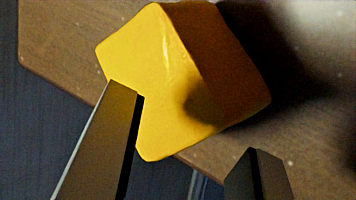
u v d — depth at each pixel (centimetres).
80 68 19.0
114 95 10.4
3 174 60.2
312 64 13.2
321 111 13.4
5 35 52.2
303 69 13.4
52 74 20.2
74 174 7.9
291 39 13.3
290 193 10.7
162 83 12.5
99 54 13.7
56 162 66.9
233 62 12.8
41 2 19.4
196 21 12.7
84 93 19.3
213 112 11.7
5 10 51.0
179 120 12.4
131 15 16.7
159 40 12.2
